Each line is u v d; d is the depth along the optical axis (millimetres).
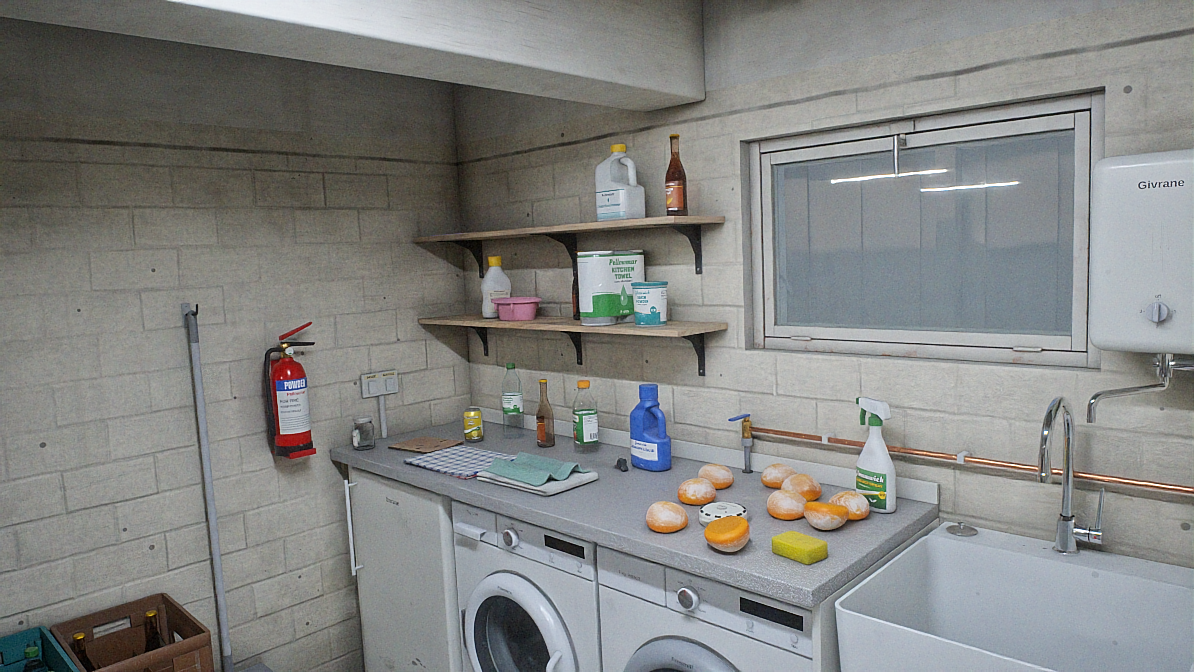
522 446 2689
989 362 1853
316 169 2694
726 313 2302
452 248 3119
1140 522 1623
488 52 1698
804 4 2030
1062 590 1628
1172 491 1545
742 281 2252
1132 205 1411
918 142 1914
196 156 2409
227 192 2482
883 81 1908
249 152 2526
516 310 2678
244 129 2512
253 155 2536
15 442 2099
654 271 2475
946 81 1805
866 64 1933
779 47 2093
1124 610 1550
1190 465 1552
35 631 2131
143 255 2313
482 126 2991
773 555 1638
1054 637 1642
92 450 2235
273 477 2628
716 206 2287
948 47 1794
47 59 2115
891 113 1903
